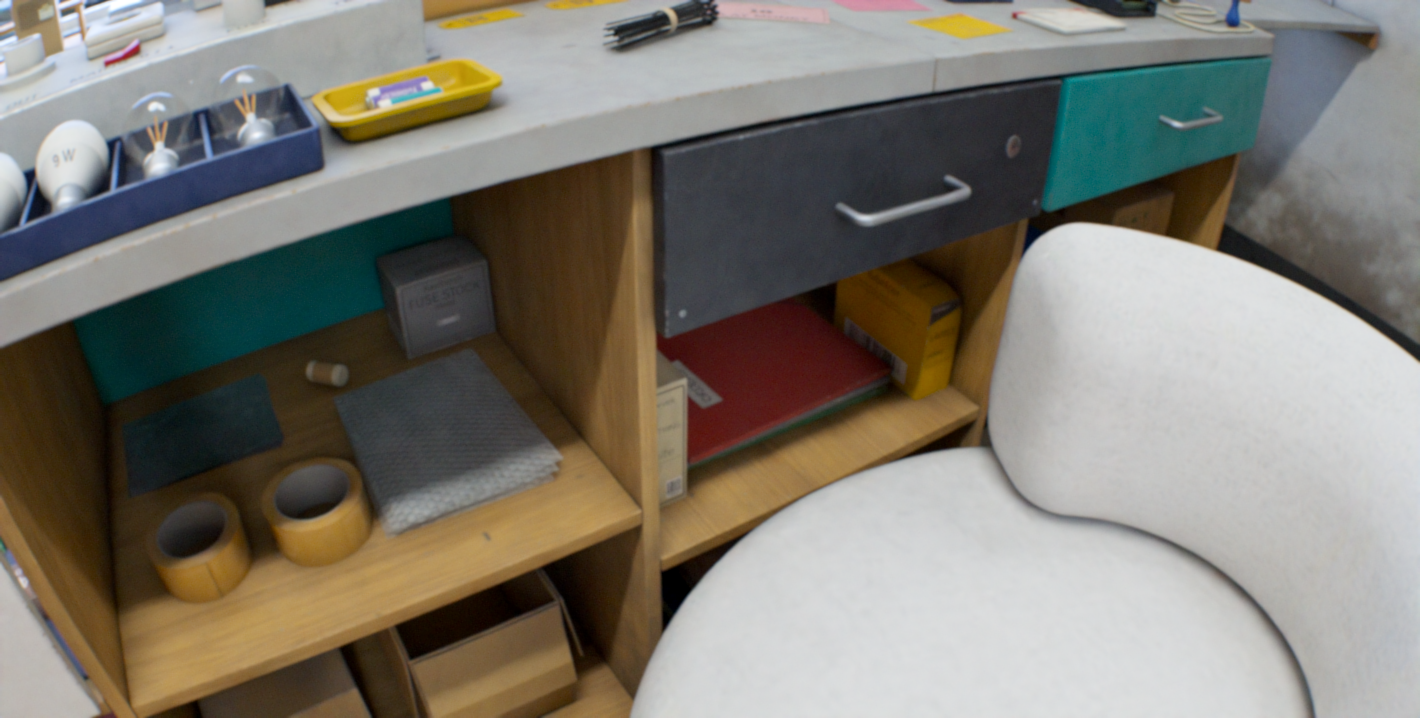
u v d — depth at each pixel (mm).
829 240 785
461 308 1073
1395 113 1740
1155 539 781
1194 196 1366
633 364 777
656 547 905
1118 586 725
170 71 579
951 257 1095
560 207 813
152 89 577
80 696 575
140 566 768
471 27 827
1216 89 1071
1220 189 1313
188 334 1016
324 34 640
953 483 861
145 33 623
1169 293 664
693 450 1021
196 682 665
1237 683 624
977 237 1045
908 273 1123
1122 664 645
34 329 440
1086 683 632
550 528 842
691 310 737
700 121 652
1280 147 2126
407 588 773
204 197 490
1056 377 718
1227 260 693
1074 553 765
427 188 560
